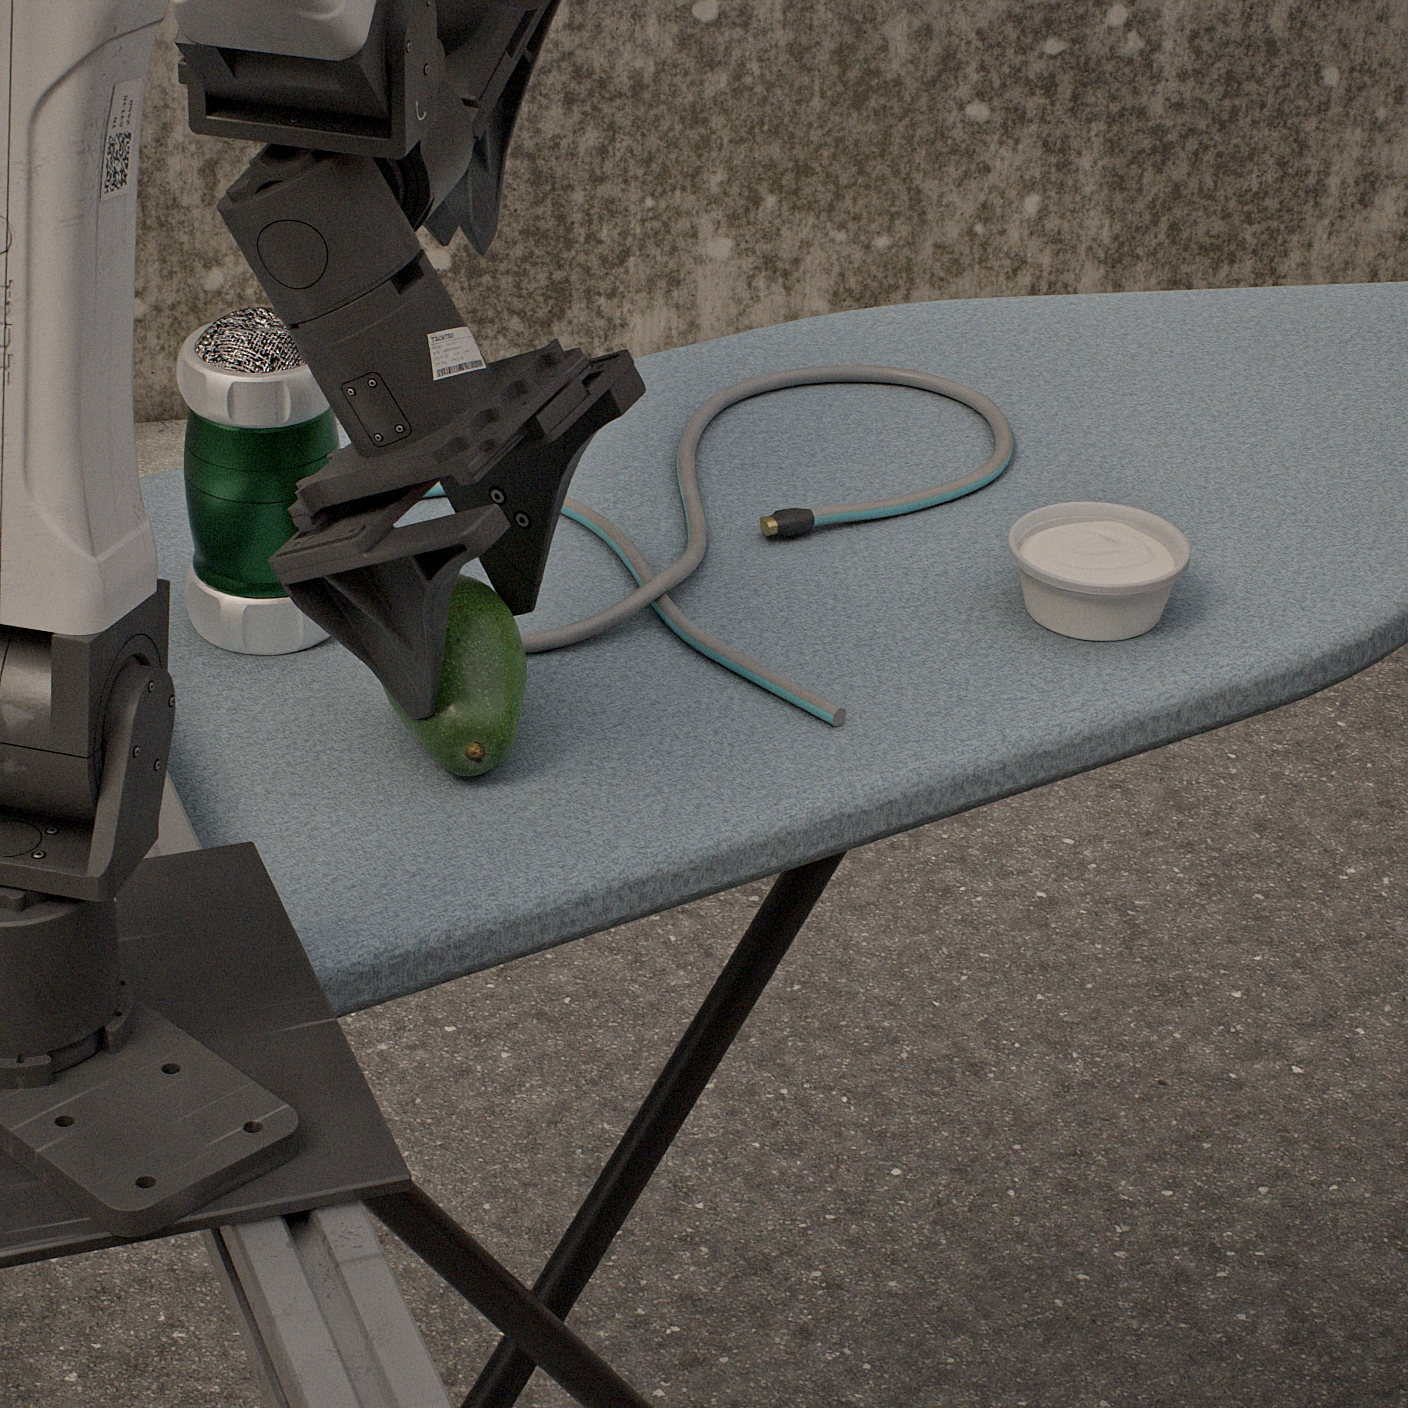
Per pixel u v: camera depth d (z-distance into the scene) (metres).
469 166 1.449
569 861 1.326
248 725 1.402
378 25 1.215
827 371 1.682
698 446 1.625
